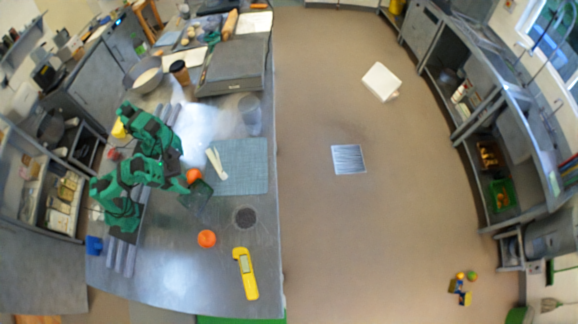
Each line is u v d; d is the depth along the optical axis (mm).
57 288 730
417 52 2060
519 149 943
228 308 491
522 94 960
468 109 1727
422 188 1561
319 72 2127
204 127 749
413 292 1207
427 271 1267
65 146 1266
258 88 795
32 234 647
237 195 638
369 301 1210
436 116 1894
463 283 1177
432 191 1546
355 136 1777
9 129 536
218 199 632
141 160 391
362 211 1499
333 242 1408
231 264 548
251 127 744
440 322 1060
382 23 2720
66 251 965
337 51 2305
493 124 1638
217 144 714
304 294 1254
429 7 1573
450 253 1307
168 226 591
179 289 507
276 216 610
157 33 2750
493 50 1211
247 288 502
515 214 1208
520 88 1005
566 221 506
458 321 1030
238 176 662
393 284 1251
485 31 1286
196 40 1022
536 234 797
